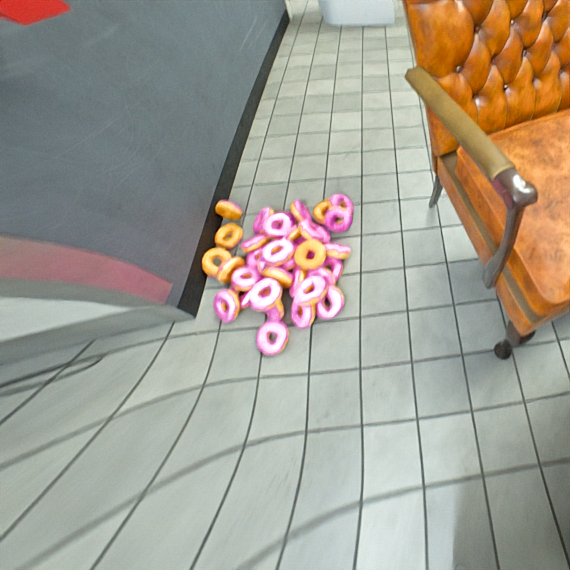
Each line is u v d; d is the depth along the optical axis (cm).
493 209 75.4
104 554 79.1
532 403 90.4
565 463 81.9
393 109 170.1
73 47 82.1
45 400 93.4
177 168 100.7
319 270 105.1
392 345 99.5
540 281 64.3
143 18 98.5
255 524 76.7
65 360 97.7
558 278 63.5
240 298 103.3
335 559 73.8
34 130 73.1
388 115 167.0
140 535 79.1
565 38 86.4
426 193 136.2
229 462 81.7
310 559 74.0
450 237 123.3
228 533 76.8
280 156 147.5
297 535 75.4
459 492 78.0
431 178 141.4
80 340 98.0
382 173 142.6
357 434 84.7
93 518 81.5
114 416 89.3
